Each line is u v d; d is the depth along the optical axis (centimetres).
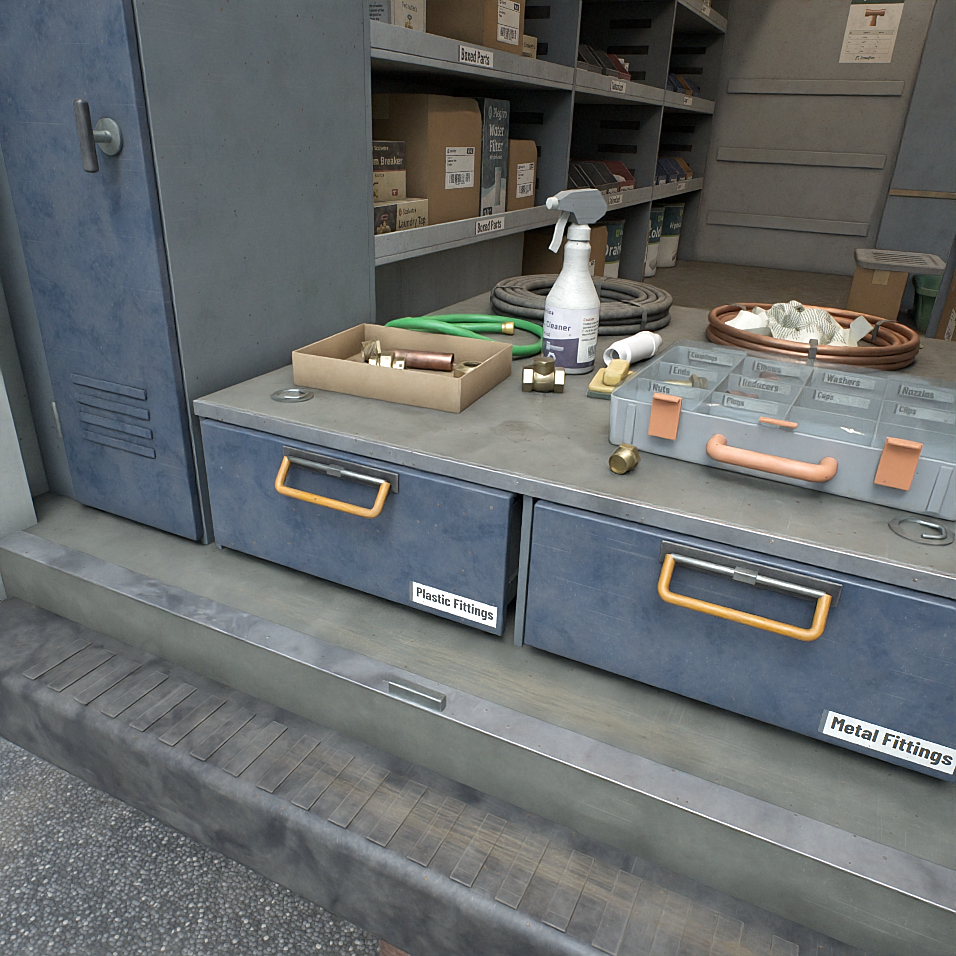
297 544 105.2
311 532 103.1
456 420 102.0
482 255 210.8
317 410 103.6
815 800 76.1
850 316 155.0
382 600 105.2
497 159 192.2
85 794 142.5
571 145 308.3
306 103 115.1
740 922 73.1
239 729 93.9
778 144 366.7
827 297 321.3
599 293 171.7
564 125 210.8
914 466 78.1
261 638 96.1
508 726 83.5
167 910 122.3
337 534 101.1
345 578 103.5
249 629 97.7
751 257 390.5
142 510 118.0
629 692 89.8
